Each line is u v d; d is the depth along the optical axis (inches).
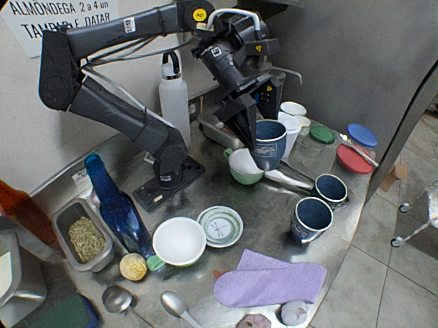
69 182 17.42
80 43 8.68
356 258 45.91
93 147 19.39
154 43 19.08
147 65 19.97
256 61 35.63
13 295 8.34
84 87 10.60
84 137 17.99
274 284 13.36
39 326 9.06
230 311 12.22
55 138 15.18
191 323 11.19
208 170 22.13
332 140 26.29
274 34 28.14
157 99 23.43
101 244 14.43
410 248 45.57
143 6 15.38
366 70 21.94
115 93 18.68
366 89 23.44
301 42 26.21
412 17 15.35
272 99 15.21
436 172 71.37
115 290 10.74
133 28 9.63
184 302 12.32
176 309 12.02
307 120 25.67
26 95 11.30
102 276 13.18
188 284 13.64
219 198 19.54
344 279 41.99
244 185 20.77
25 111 11.71
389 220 53.82
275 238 16.60
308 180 20.98
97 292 12.09
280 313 11.97
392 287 38.23
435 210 38.88
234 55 12.75
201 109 26.48
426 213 54.58
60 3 10.23
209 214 17.60
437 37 14.98
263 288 13.08
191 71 25.33
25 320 10.00
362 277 41.51
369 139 22.54
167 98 19.54
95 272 13.30
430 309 34.48
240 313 12.11
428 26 14.99
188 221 15.10
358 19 18.64
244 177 18.87
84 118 17.08
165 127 16.41
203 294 13.13
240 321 11.06
